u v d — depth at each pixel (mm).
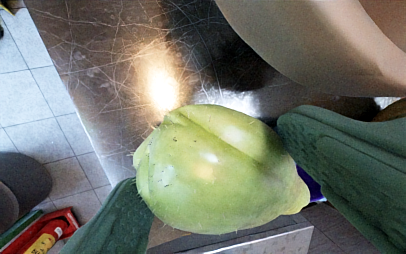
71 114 818
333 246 1028
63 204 944
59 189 913
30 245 732
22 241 782
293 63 58
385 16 115
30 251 710
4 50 688
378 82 50
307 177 189
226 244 300
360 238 1040
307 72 60
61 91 779
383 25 113
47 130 813
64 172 893
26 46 701
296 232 327
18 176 724
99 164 925
